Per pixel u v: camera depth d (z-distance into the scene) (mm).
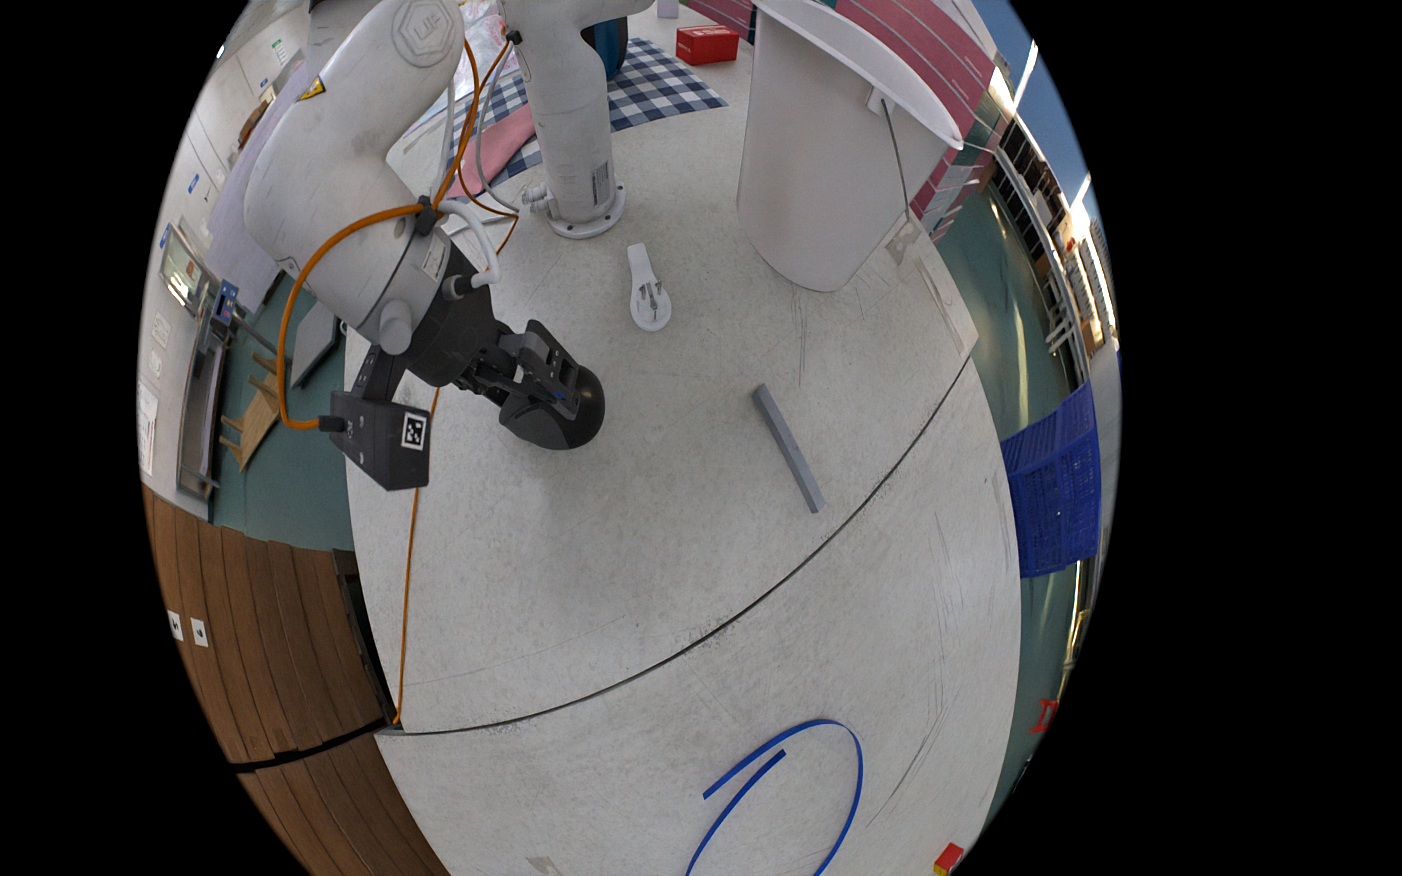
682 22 698
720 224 412
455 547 306
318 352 1165
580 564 300
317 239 83
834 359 349
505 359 205
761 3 164
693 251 399
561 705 257
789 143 244
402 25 71
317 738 299
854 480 306
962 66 188
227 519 942
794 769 212
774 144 264
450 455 336
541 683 264
